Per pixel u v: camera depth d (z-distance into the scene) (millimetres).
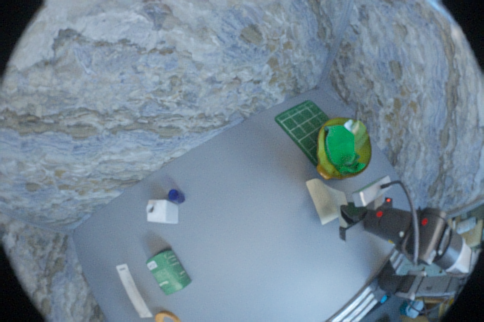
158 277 296
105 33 124
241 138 551
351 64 451
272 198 463
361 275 331
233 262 386
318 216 433
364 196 197
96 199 392
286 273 366
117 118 270
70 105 162
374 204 200
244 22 255
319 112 598
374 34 280
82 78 150
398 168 461
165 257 329
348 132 477
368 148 438
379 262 338
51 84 99
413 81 251
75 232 381
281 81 504
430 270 267
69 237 345
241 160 517
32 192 143
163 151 456
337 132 487
